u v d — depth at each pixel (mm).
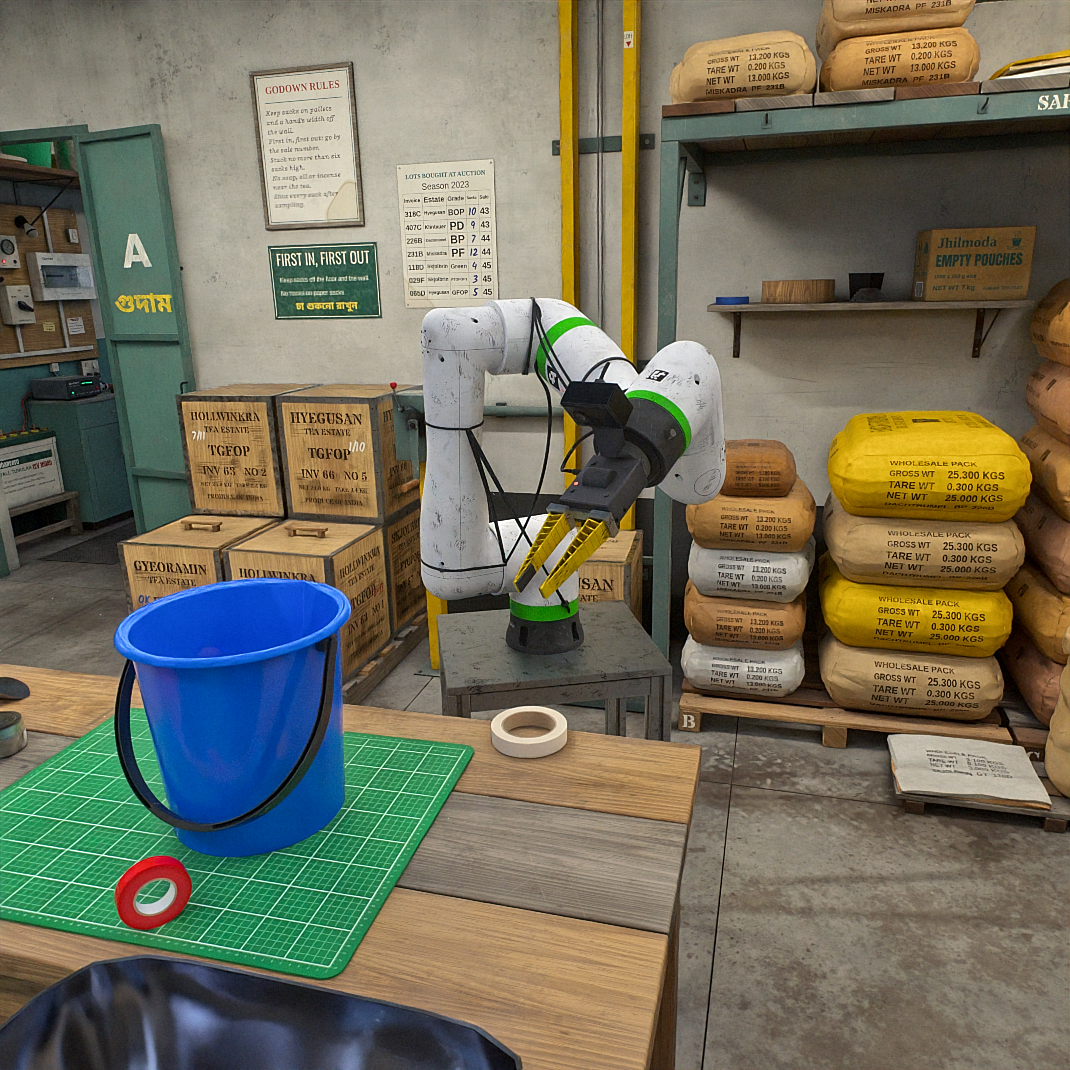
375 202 3427
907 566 2544
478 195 3306
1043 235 2853
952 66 2252
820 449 3238
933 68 2262
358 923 908
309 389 3453
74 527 5335
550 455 3531
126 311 3825
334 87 3334
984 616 2540
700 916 2032
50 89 3666
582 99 3114
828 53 2564
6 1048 519
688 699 2878
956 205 2895
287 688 976
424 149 3316
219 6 3372
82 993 560
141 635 1051
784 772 2611
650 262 3211
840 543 2641
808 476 3278
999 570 2491
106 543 5150
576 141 3152
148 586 3134
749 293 3149
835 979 1842
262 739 976
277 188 3513
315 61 3332
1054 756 2349
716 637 2813
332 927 903
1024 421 3025
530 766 1200
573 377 1343
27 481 5021
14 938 902
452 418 1418
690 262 3173
